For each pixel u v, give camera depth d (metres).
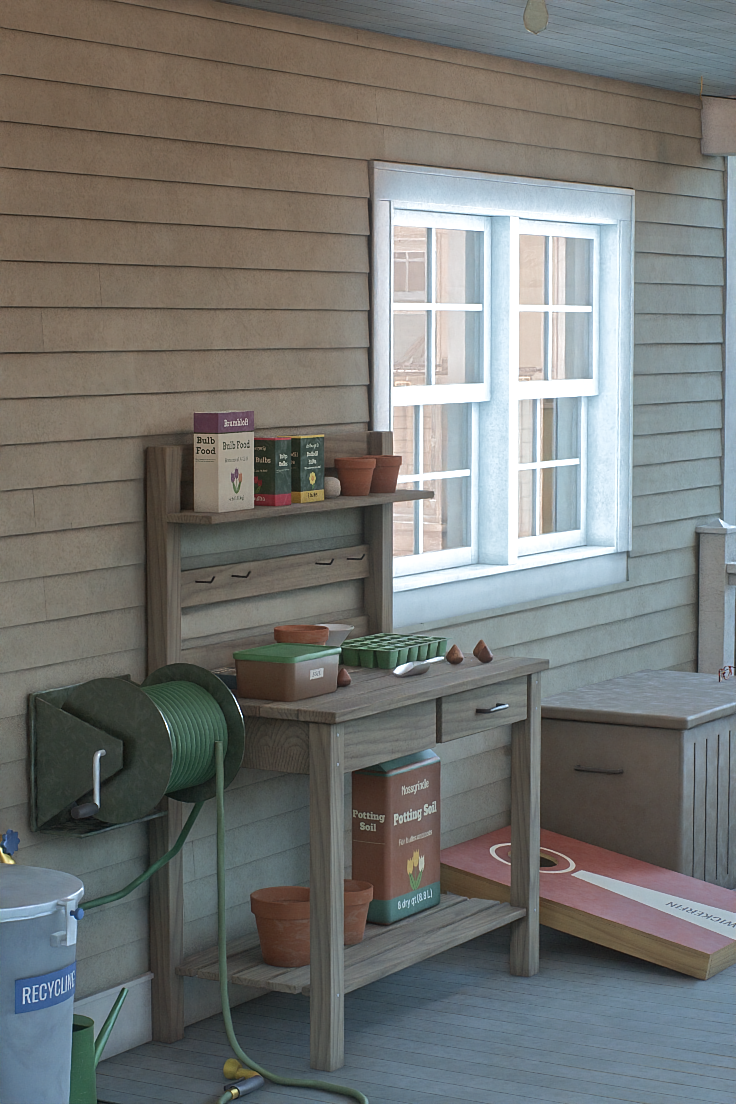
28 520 5.739
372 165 6.954
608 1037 6.264
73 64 5.802
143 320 6.089
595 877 7.302
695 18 6.609
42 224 5.739
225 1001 5.873
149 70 6.059
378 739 6.106
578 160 8.068
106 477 5.982
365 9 6.440
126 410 6.046
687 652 8.987
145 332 6.094
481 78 7.489
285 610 6.690
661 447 8.717
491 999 6.620
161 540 6.097
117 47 5.951
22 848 5.784
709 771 7.696
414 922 6.667
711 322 9.045
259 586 6.523
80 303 5.864
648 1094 5.796
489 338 7.720
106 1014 6.062
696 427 8.959
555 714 7.705
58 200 5.779
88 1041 5.607
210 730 5.823
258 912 6.185
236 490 6.194
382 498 6.703
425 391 7.395
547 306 8.060
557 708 7.702
